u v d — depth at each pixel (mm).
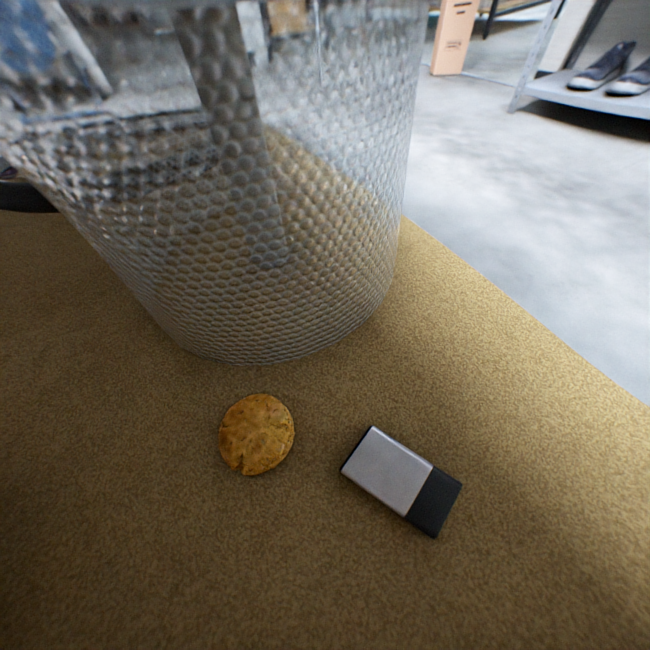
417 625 212
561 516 249
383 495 256
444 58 1866
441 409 317
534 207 917
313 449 298
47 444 305
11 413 329
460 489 255
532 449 285
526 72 1313
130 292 444
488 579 226
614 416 299
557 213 895
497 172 1061
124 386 346
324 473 283
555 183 1008
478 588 223
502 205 925
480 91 1694
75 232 558
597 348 595
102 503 269
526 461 278
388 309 402
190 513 262
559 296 687
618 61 1233
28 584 239
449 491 254
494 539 241
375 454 278
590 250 784
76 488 278
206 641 212
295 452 297
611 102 1141
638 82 1125
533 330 372
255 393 337
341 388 337
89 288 455
